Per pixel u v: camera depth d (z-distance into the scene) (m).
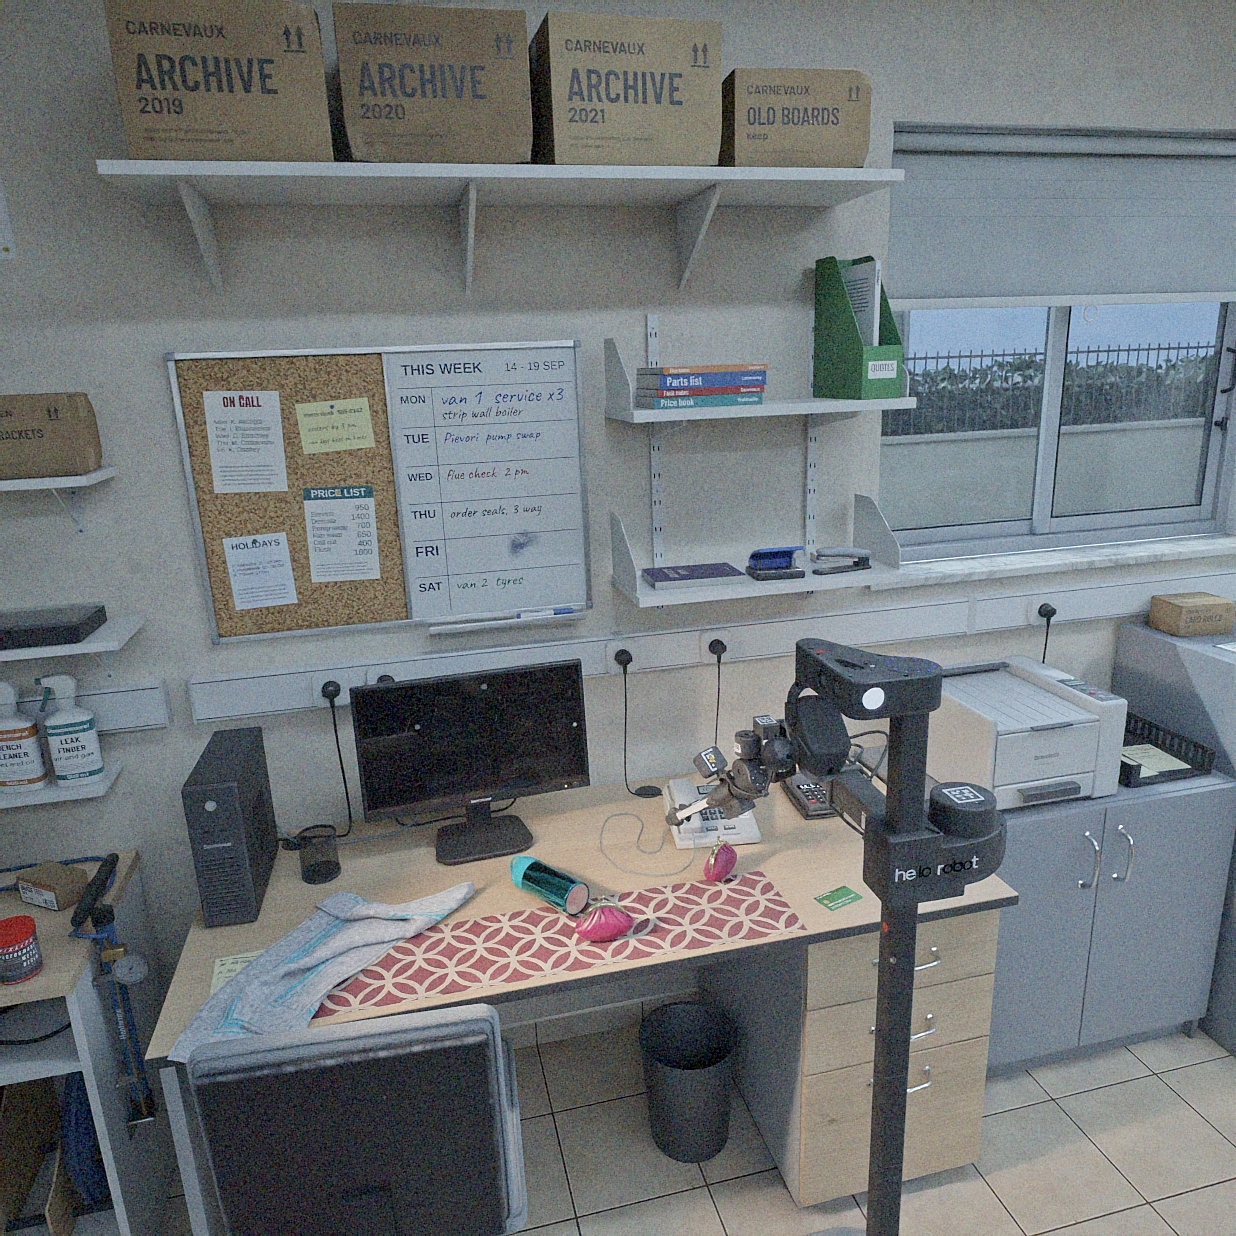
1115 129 2.267
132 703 1.986
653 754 2.366
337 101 1.827
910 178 2.212
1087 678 2.640
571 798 2.269
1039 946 2.188
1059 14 2.131
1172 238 2.417
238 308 1.877
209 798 1.717
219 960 1.685
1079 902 2.183
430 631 2.066
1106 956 2.250
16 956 1.632
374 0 1.798
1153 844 2.193
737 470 2.225
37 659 1.955
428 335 1.978
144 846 2.111
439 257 1.944
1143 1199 1.979
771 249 2.109
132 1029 1.828
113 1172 1.783
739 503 2.247
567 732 2.047
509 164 1.656
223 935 1.764
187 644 2.020
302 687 2.065
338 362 1.939
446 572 2.106
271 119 1.560
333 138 1.841
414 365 1.976
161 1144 2.068
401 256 1.926
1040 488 2.614
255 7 1.515
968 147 2.197
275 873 1.977
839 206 2.121
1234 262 2.480
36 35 1.685
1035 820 2.087
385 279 1.930
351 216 1.884
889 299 2.272
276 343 1.911
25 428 1.671
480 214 1.942
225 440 1.924
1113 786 2.160
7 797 1.884
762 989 2.037
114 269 1.808
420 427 2.011
